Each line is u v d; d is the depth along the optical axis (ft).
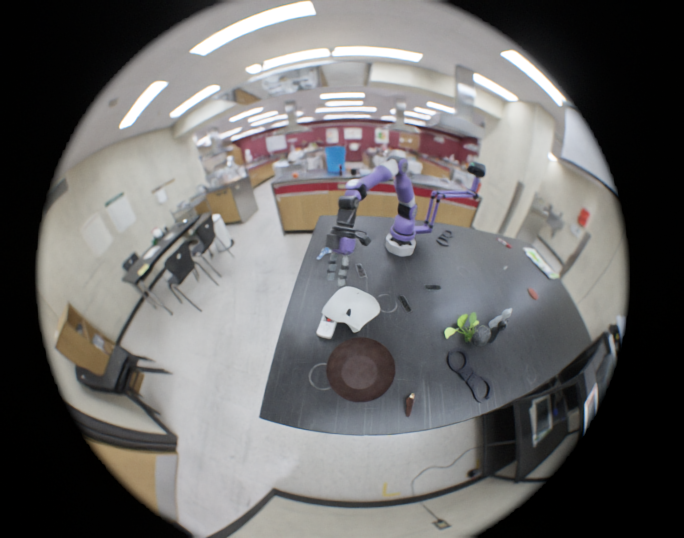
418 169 11.624
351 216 1.298
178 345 4.167
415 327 1.590
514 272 1.986
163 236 5.573
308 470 2.027
